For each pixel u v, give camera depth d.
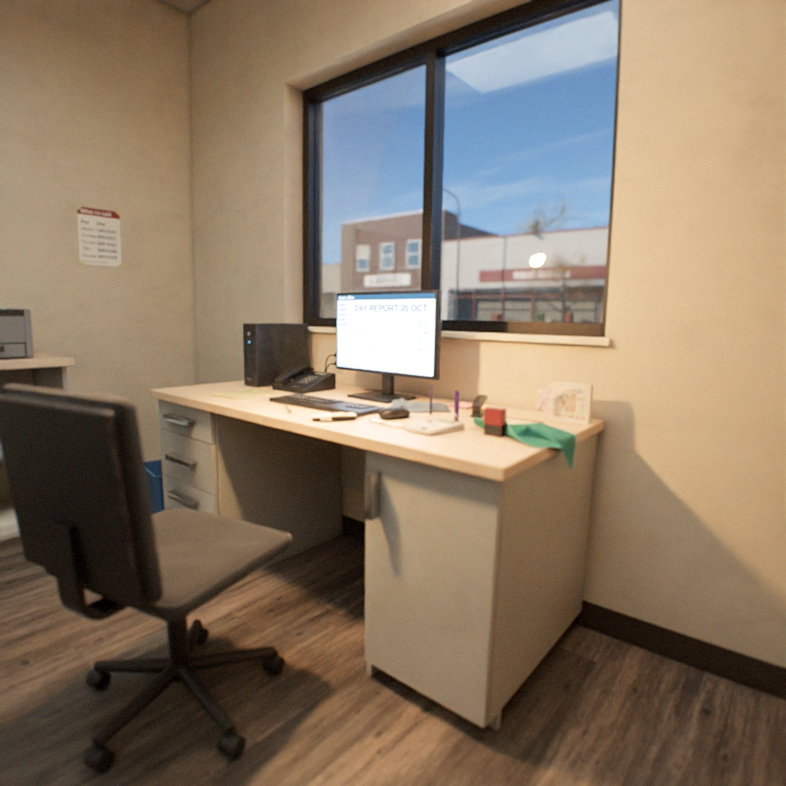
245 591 1.915
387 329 1.909
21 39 2.257
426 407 1.707
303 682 1.432
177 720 1.271
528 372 1.760
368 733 1.252
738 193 1.311
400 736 1.245
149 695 1.226
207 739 1.215
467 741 1.231
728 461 1.395
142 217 2.818
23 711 1.264
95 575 1.008
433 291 1.751
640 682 1.439
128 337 2.836
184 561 1.185
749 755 1.166
